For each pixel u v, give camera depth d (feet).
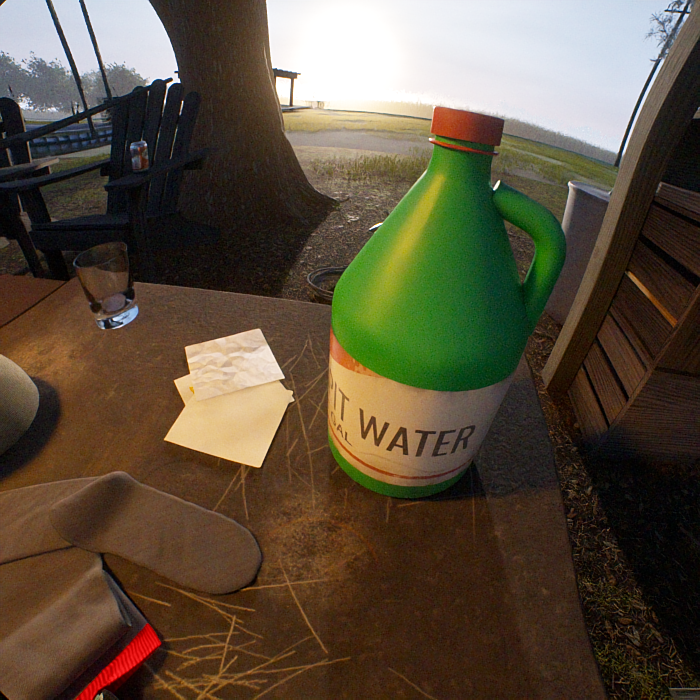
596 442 3.055
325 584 0.785
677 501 2.682
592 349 3.444
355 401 0.829
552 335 4.805
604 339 3.221
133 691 0.543
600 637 1.841
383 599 0.763
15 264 5.467
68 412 1.081
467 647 0.664
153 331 1.508
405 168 13.297
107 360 1.326
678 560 2.246
